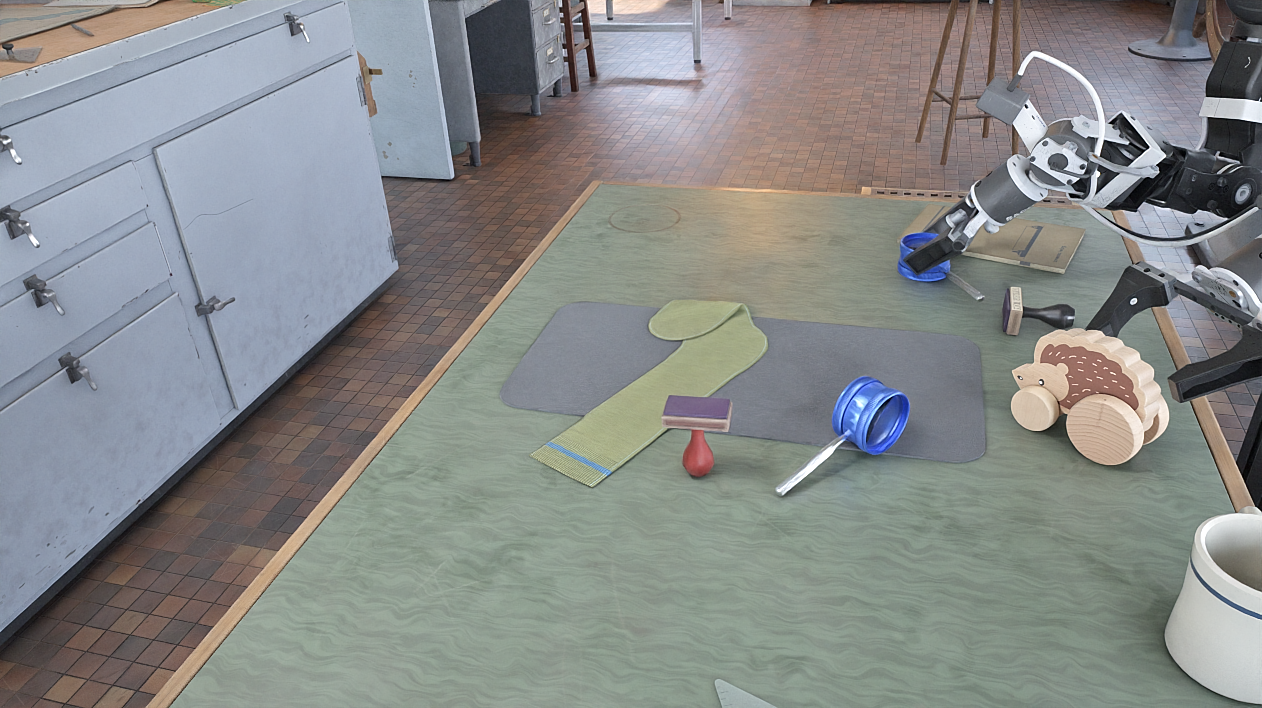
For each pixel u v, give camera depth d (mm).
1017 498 758
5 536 1755
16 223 1692
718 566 708
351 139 2731
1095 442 784
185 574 1973
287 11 2415
